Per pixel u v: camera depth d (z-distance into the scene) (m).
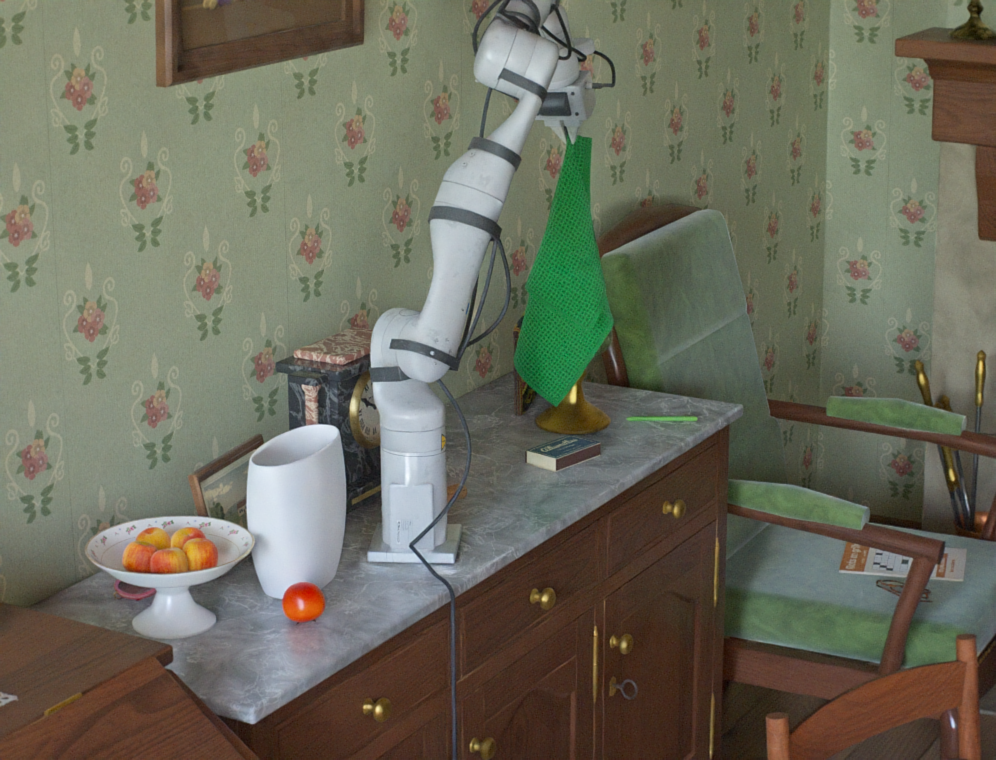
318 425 3.028
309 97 3.382
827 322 5.419
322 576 2.961
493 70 3.036
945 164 4.640
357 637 2.820
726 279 4.349
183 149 3.126
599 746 3.517
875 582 4.088
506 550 3.124
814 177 5.260
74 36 2.887
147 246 3.084
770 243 5.070
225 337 3.274
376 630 2.842
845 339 5.405
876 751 4.398
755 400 4.394
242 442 3.135
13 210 2.830
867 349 5.382
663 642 3.686
